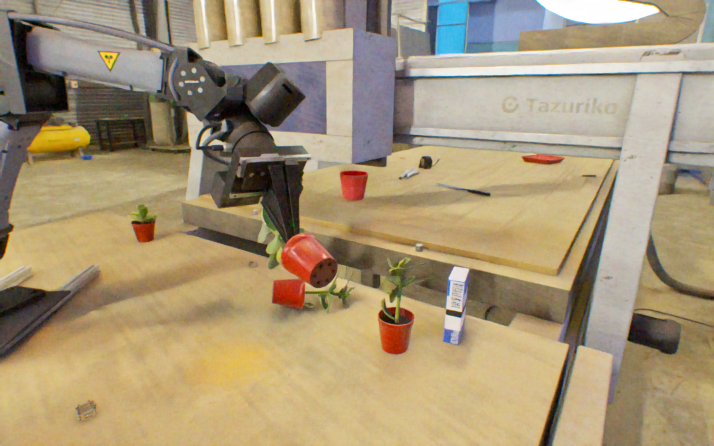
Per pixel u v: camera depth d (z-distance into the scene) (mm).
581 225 1317
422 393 548
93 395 539
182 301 786
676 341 1082
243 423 496
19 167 616
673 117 880
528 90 1044
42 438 472
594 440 499
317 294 818
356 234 1224
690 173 7438
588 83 972
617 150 971
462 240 1126
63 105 621
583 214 1386
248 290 832
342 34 1002
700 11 911
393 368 598
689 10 921
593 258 1487
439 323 718
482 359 621
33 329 689
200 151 1682
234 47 1204
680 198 5575
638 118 908
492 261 1023
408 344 637
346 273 3132
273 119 564
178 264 956
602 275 941
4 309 678
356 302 788
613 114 959
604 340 962
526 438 478
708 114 869
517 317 935
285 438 475
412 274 1088
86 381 565
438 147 3164
